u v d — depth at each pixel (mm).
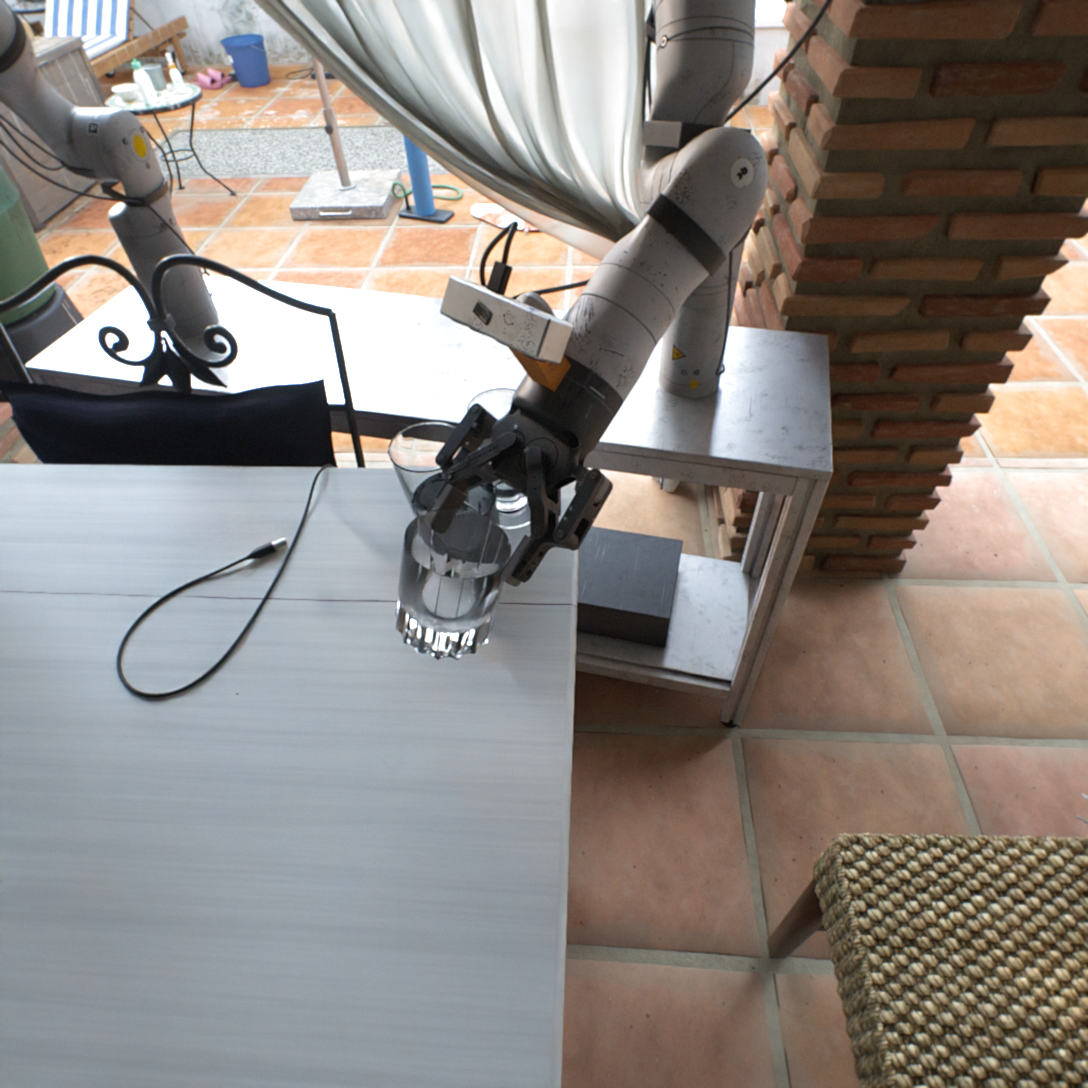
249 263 2955
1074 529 1758
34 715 622
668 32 477
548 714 605
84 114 950
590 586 1367
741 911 1189
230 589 715
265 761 584
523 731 595
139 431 871
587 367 487
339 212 3202
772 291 1326
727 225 487
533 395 493
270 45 5159
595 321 488
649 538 1448
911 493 1507
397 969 477
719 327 928
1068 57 916
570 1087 1037
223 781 574
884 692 1465
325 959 483
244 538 764
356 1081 436
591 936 1172
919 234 1086
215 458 881
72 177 3451
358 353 1121
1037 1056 673
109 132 945
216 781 574
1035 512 1803
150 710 622
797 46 505
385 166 3668
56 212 3413
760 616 1135
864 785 1330
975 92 940
